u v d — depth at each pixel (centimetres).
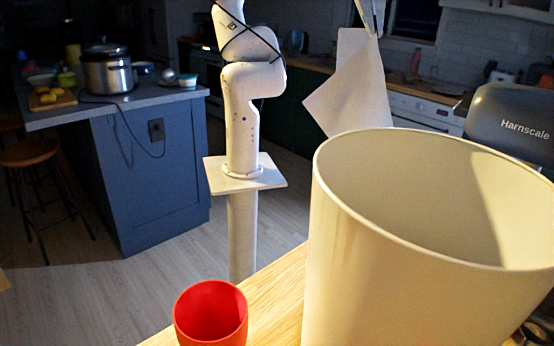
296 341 44.2
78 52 221.5
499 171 33.9
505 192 33.4
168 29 399.5
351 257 23.5
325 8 295.3
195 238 195.5
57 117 122.4
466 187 37.7
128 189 161.0
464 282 18.4
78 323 136.9
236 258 105.1
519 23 182.5
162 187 175.1
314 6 304.1
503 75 171.0
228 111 80.6
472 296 18.7
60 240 185.7
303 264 57.9
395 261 20.4
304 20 319.1
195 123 172.2
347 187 40.9
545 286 18.5
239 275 109.0
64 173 258.9
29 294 147.7
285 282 54.0
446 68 230.4
